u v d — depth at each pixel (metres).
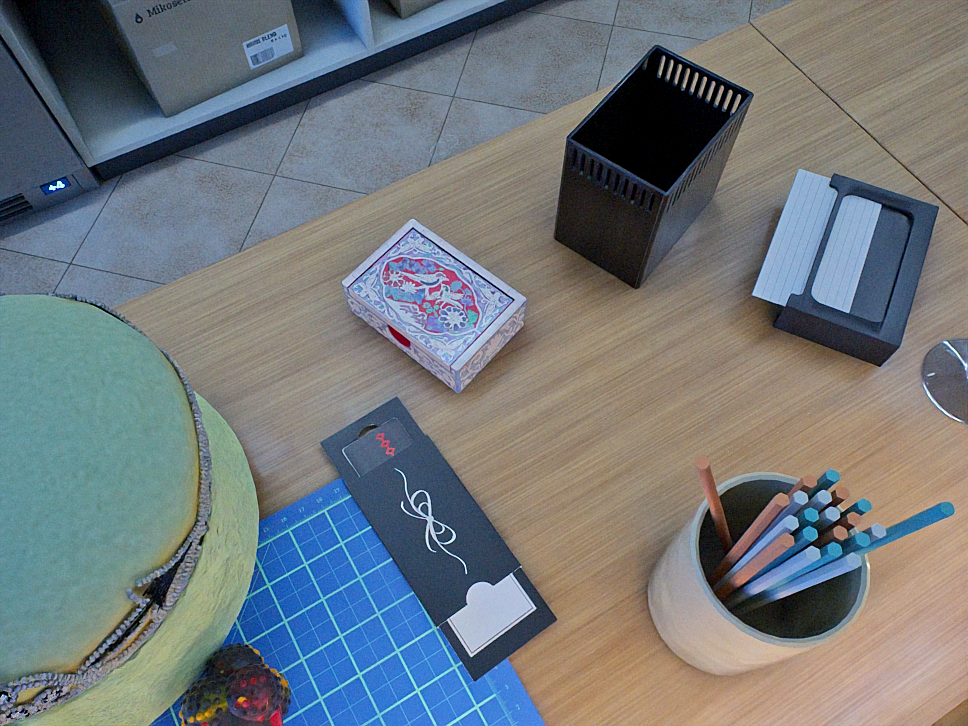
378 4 1.911
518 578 0.501
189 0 1.573
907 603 0.502
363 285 0.568
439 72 1.959
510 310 0.558
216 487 0.455
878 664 0.485
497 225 0.636
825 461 0.544
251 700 0.424
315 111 1.901
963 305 0.601
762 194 0.649
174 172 1.815
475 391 0.568
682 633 0.448
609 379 0.573
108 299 1.660
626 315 0.597
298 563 0.509
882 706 0.475
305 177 1.809
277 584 0.503
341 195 1.786
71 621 0.359
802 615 0.458
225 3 1.621
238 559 0.471
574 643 0.490
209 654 0.456
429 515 0.519
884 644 0.490
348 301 0.587
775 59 0.719
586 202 0.568
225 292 0.607
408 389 0.569
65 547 0.364
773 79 0.708
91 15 1.890
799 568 0.325
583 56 1.984
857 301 0.572
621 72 1.959
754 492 0.432
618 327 0.592
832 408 0.562
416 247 0.583
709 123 0.591
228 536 0.467
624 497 0.532
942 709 0.474
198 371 0.576
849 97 0.697
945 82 0.705
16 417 0.388
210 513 0.446
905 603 0.502
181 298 0.604
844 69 0.713
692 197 0.576
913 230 0.595
